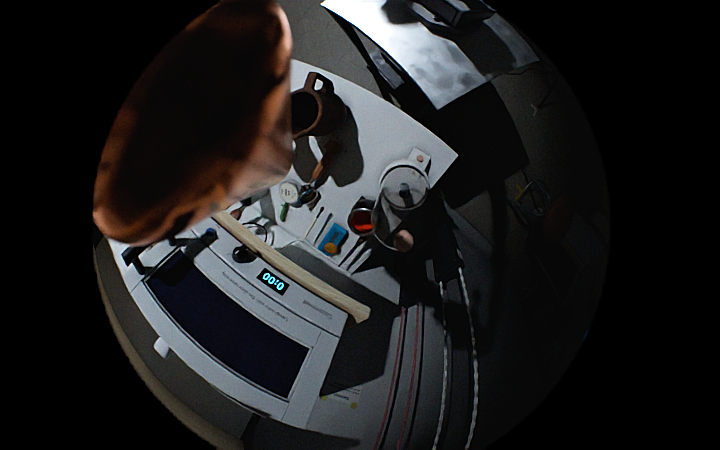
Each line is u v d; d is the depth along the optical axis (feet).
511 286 4.107
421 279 2.369
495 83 2.474
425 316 2.679
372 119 1.478
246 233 1.050
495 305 2.497
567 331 3.994
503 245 4.549
